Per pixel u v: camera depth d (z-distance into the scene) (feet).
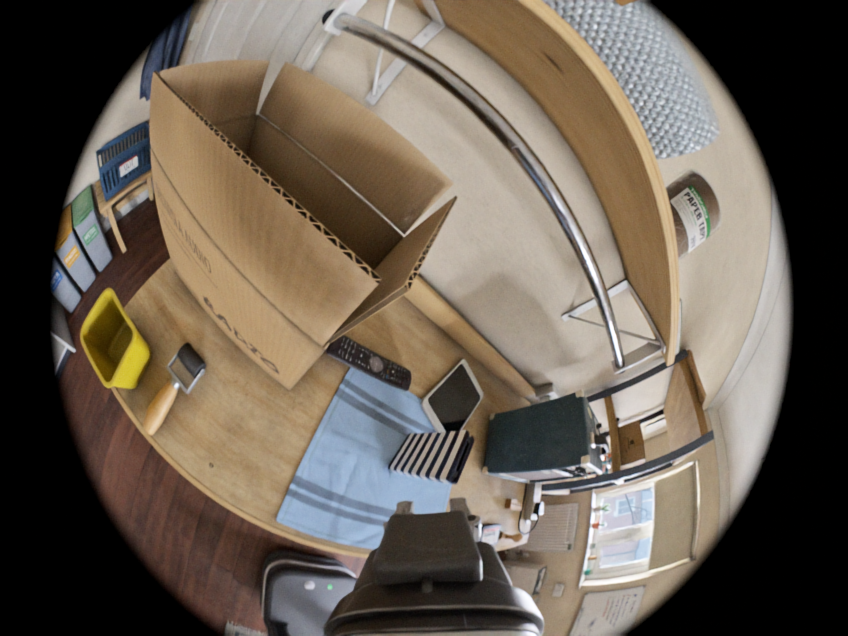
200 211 0.260
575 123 0.555
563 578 1.903
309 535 0.594
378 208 0.785
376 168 0.691
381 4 0.390
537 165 0.546
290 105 0.528
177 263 0.527
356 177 0.719
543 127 0.824
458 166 1.159
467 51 0.618
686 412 0.964
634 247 0.767
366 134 0.614
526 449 1.348
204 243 0.337
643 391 1.970
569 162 0.902
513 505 1.478
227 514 1.299
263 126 0.582
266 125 0.579
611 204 0.797
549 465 1.105
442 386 1.669
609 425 1.730
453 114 0.935
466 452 0.879
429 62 0.391
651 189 0.343
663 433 2.786
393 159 0.665
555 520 3.763
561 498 4.381
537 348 2.013
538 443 1.304
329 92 0.506
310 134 0.617
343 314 0.307
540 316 1.743
